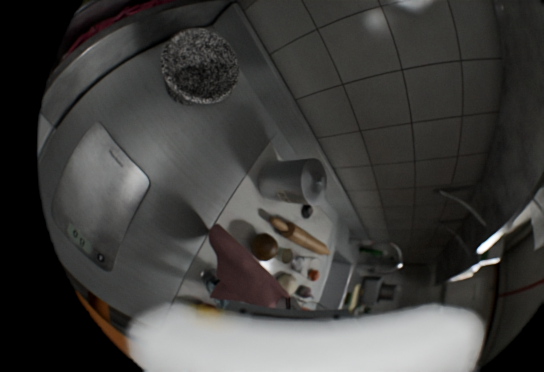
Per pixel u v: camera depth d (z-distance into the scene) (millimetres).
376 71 336
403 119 394
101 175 114
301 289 507
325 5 262
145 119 207
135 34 120
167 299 158
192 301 203
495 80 206
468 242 495
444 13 180
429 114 353
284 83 432
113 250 99
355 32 288
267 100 470
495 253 318
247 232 386
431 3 179
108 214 113
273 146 517
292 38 338
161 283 165
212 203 320
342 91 402
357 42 303
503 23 95
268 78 414
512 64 130
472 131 322
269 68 391
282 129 537
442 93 303
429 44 244
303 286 533
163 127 241
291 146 582
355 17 264
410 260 1281
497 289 470
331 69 369
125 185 155
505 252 702
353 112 435
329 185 678
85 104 81
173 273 198
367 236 1002
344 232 918
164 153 241
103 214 104
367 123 443
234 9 285
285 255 437
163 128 241
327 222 753
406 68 304
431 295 965
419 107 353
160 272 175
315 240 556
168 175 244
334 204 784
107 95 127
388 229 870
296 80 420
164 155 241
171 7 144
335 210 828
